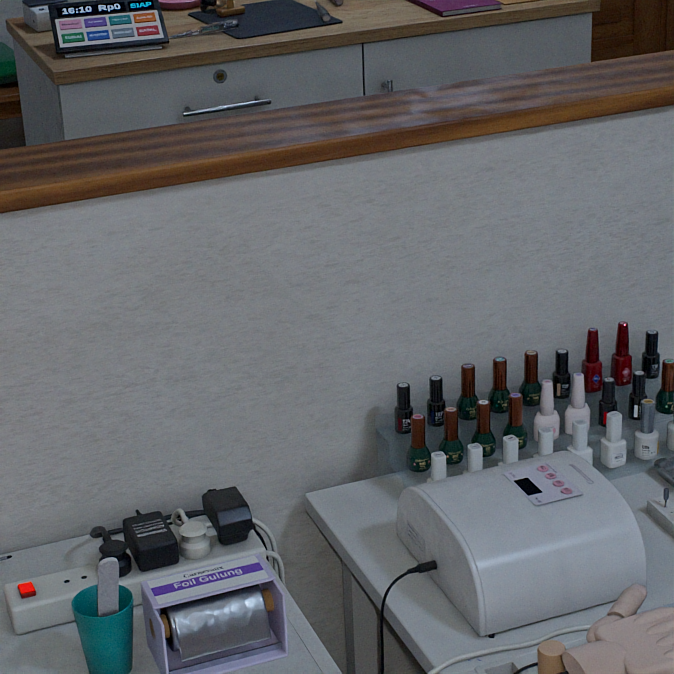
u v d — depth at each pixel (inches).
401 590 67.50
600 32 237.16
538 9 142.27
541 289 76.93
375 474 77.51
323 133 69.96
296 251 71.21
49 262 67.08
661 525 71.26
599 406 76.48
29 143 149.34
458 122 71.07
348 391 75.09
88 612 62.87
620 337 77.14
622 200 76.68
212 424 73.04
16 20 145.81
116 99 131.75
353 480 77.16
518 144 73.33
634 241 77.88
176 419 72.24
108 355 69.76
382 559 69.78
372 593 68.32
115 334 69.49
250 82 135.54
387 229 72.50
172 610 62.12
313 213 70.80
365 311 73.74
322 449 75.80
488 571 63.48
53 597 65.47
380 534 71.70
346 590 76.56
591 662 52.60
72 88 130.02
